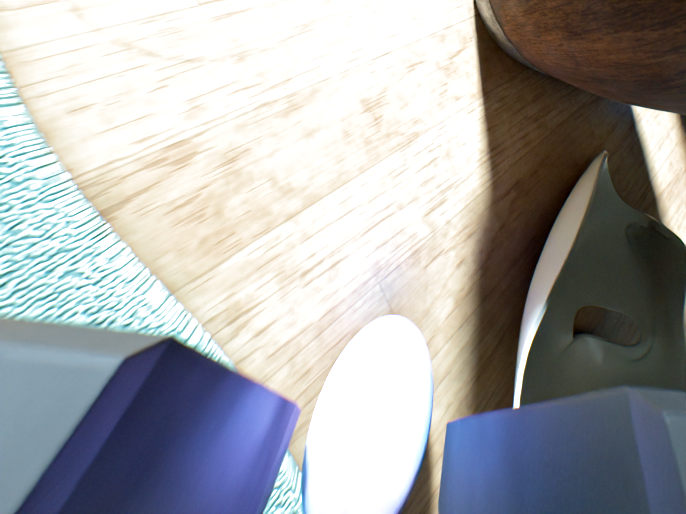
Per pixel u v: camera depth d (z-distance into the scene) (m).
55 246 0.057
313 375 0.076
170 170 0.070
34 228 0.056
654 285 0.132
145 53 0.071
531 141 0.126
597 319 0.127
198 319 0.068
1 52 0.060
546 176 0.127
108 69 0.067
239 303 0.071
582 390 0.114
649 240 0.148
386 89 0.099
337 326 0.080
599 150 0.147
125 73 0.069
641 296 0.123
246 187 0.076
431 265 0.096
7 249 0.054
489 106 0.118
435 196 0.101
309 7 0.091
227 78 0.078
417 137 0.101
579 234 0.079
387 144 0.096
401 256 0.092
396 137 0.098
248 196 0.076
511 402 0.101
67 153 0.062
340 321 0.081
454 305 0.097
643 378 0.119
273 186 0.079
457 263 0.100
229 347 0.069
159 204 0.068
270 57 0.084
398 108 0.100
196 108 0.074
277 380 0.072
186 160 0.071
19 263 0.054
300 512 0.067
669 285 0.130
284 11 0.087
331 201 0.085
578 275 0.123
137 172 0.067
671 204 0.170
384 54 0.100
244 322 0.071
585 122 0.146
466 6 0.121
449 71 0.112
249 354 0.071
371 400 0.061
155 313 0.061
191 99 0.074
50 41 0.064
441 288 0.096
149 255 0.065
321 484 0.053
